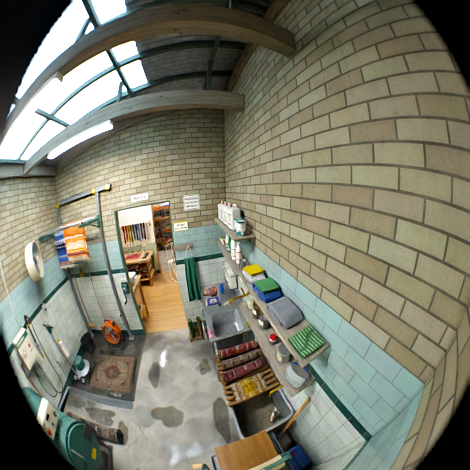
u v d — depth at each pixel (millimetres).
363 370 416
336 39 318
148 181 2019
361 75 306
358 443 258
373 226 429
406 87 150
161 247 6885
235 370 1298
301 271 898
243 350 1565
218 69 1520
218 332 2012
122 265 2055
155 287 4076
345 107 440
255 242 1555
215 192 2485
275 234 1166
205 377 1864
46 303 681
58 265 1190
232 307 2175
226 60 1352
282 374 817
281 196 1034
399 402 169
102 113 824
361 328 472
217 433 1094
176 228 2345
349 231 548
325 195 661
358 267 509
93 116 772
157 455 607
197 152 2233
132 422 855
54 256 1092
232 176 2104
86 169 1446
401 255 313
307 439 696
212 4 515
